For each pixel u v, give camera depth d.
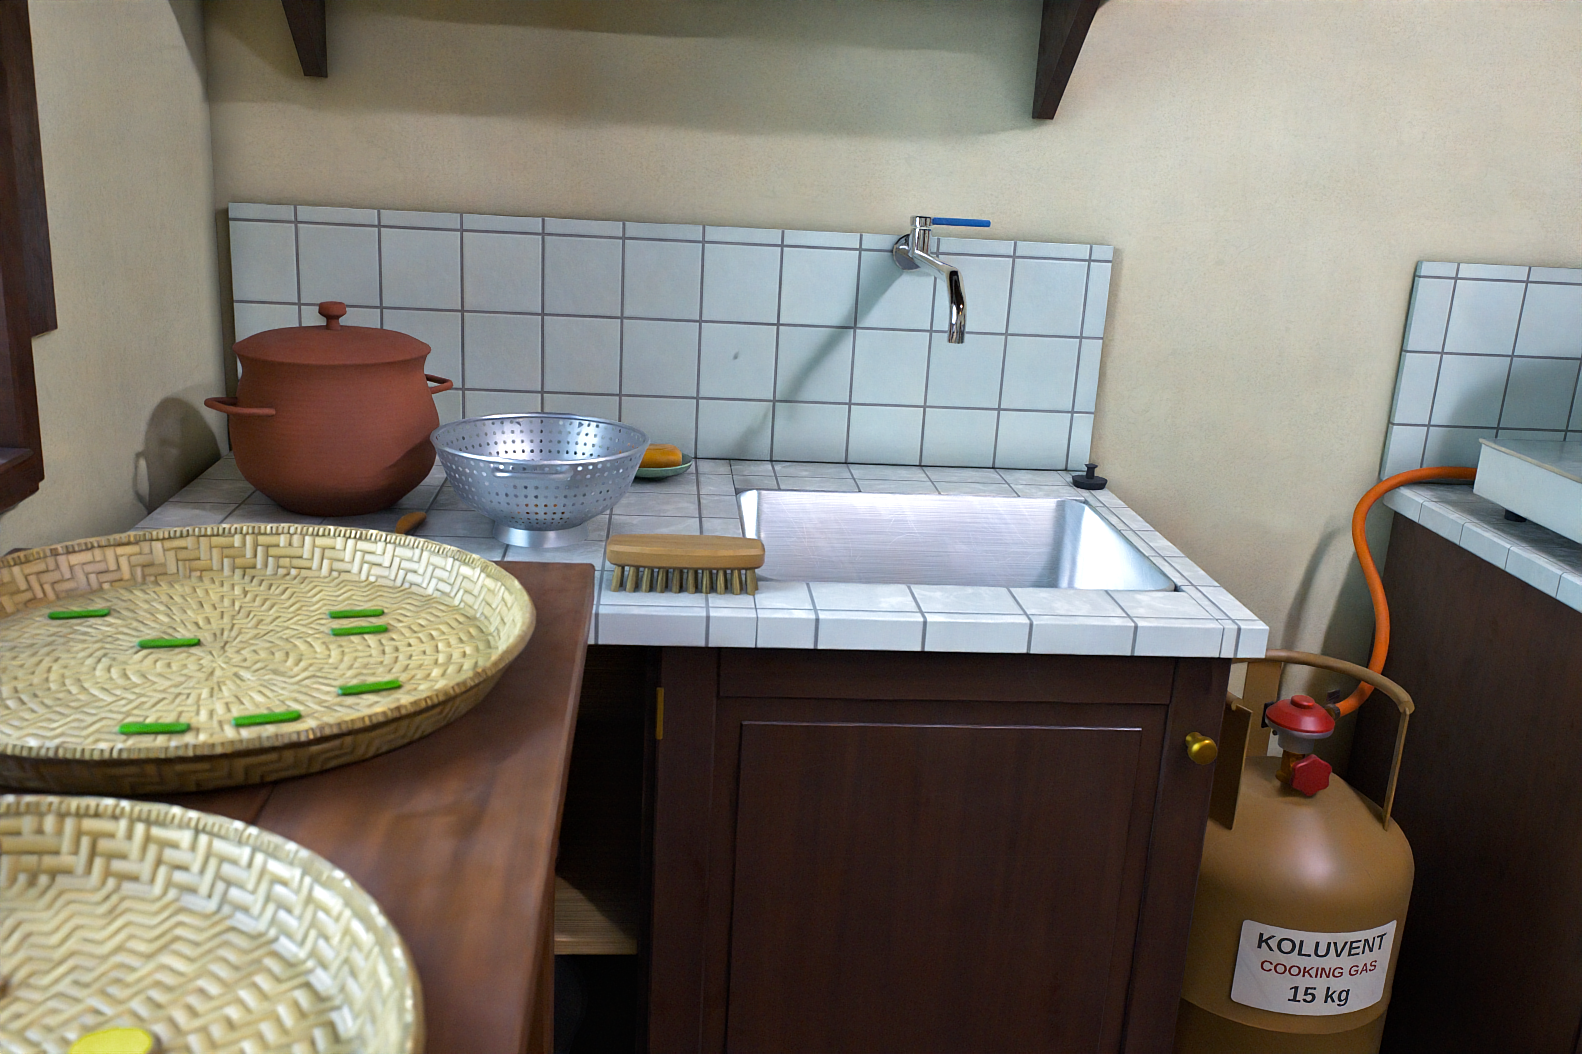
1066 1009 1.454
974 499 1.743
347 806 0.771
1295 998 1.644
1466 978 1.748
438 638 1.003
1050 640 1.311
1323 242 1.856
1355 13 1.776
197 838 0.670
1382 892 1.631
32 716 0.845
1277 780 1.733
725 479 1.751
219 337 1.761
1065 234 1.825
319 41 1.652
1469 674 1.760
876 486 1.759
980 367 1.849
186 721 0.849
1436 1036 1.810
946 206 1.802
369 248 1.742
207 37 1.673
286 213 1.722
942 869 1.395
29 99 1.201
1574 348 1.911
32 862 0.673
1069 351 1.853
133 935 0.634
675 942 1.391
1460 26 1.791
